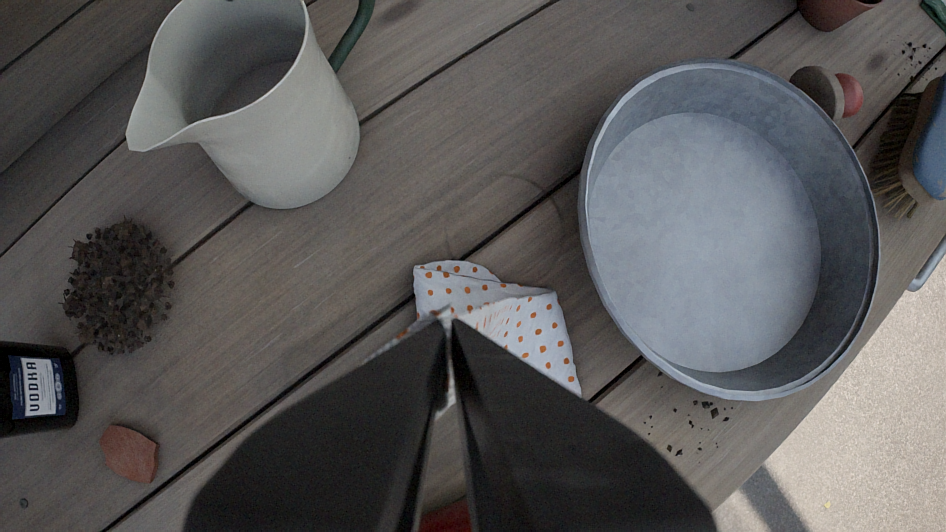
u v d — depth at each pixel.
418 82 0.397
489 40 0.411
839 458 1.194
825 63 0.418
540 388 0.083
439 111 0.390
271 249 0.367
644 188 0.383
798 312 0.372
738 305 0.371
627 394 0.359
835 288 0.356
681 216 0.380
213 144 0.276
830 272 0.367
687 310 0.368
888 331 1.261
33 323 0.347
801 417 0.360
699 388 0.305
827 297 0.360
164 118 0.261
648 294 0.369
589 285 0.372
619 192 0.381
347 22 0.401
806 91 0.378
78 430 0.335
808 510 1.167
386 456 0.062
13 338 0.344
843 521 1.163
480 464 0.095
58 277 0.355
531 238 0.376
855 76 0.418
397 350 0.097
